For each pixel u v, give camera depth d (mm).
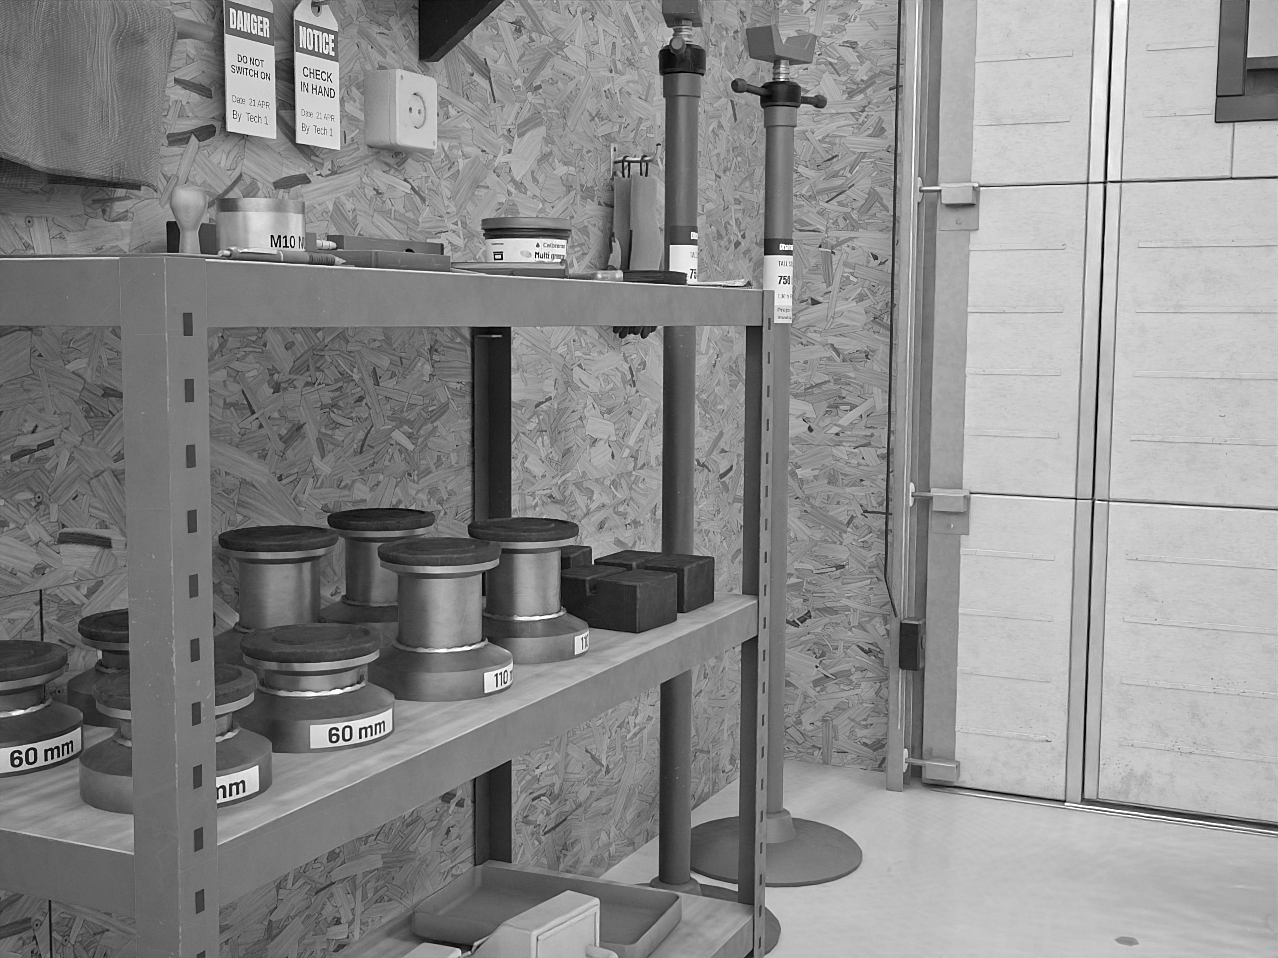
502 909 1915
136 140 1360
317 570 1504
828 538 3030
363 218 1794
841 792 2895
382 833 1892
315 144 1668
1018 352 2792
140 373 947
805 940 2206
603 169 2340
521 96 2107
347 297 1101
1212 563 2685
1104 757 2792
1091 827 2708
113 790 1066
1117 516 2745
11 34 1238
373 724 1241
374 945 1826
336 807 1120
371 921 1880
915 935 2227
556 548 1550
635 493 2500
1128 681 2761
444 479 1979
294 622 1483
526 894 1960
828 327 2992
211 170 1557
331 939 1808
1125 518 2740
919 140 2829
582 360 2309
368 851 1867
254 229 1413
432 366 1941
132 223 1463
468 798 2072
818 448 3022
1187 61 2633
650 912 1902
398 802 1192
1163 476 2707
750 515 1915
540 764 2252
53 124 1288
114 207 1441
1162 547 2718
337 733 1219
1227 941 2217
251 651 1231
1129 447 2726
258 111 1581
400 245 1773
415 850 1961
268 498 1663
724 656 2888
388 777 1178
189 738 971
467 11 1843
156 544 954
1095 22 2686
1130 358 2713
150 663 964
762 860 1938
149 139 1368
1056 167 2737
